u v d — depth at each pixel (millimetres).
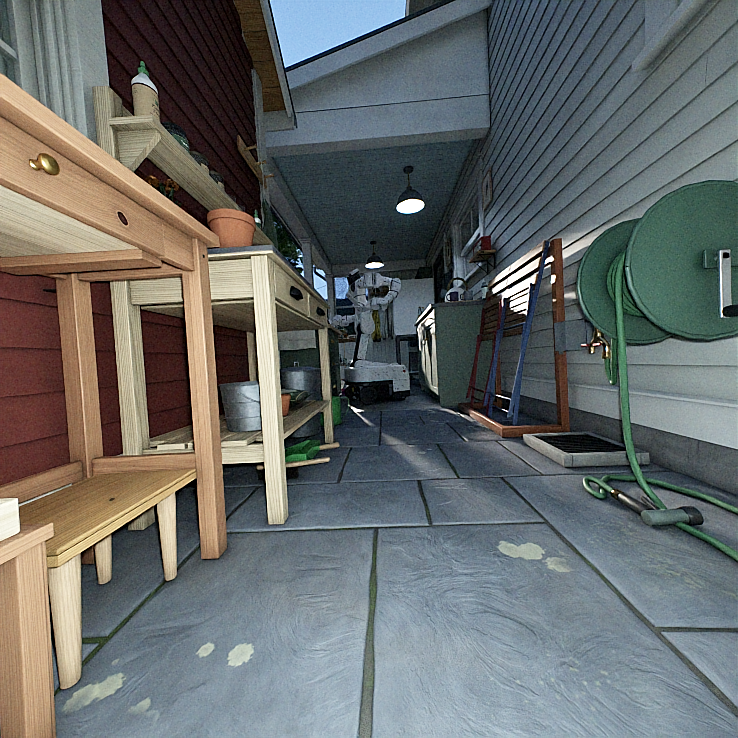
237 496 1066
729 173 883
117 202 506
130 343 865
